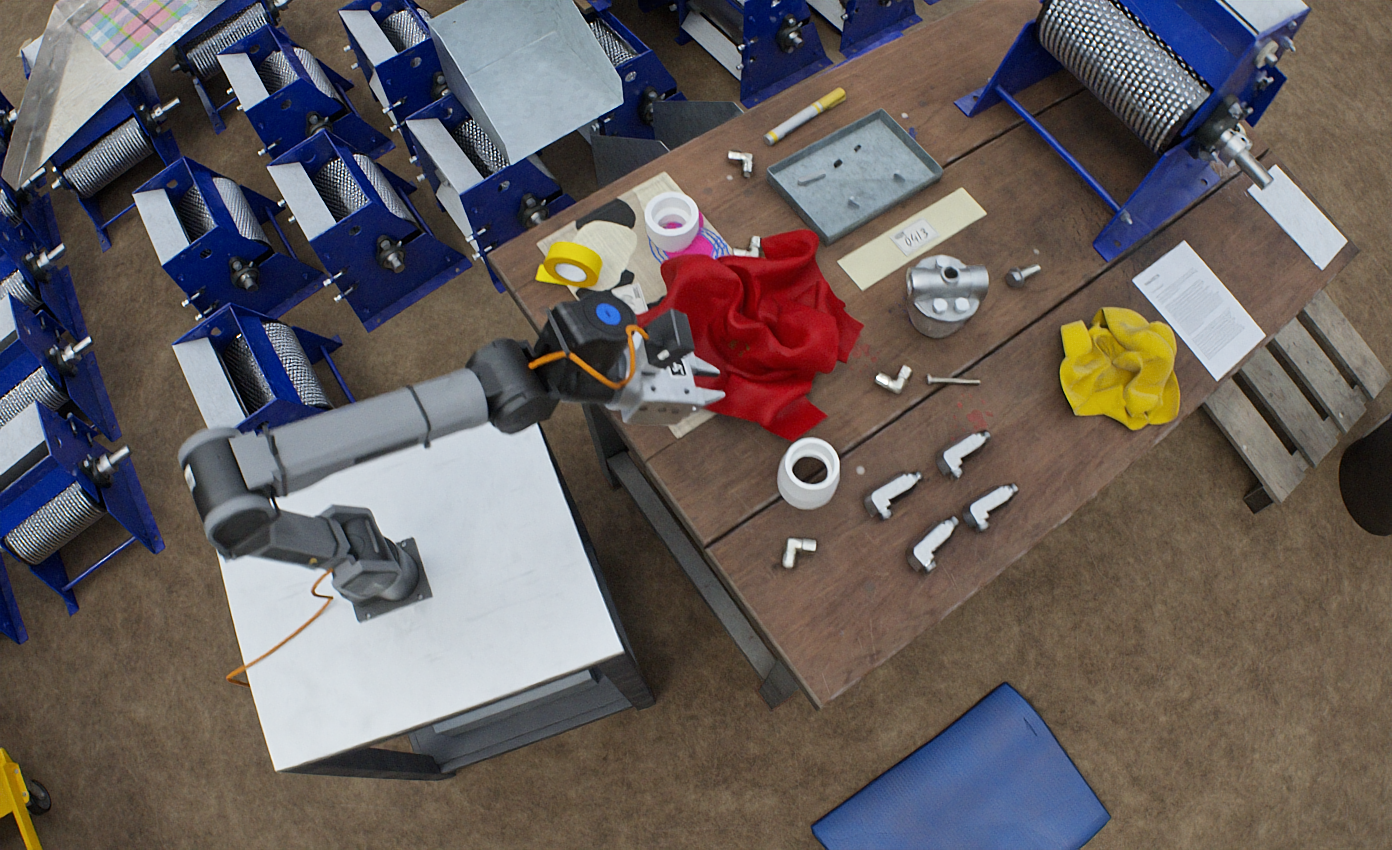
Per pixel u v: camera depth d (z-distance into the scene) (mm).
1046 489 1081
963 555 1055
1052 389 1127
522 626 1093
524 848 1719
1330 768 1717
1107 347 1127
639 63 1956
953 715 1803
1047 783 1711
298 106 2014
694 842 1724
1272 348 2086
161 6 2079
